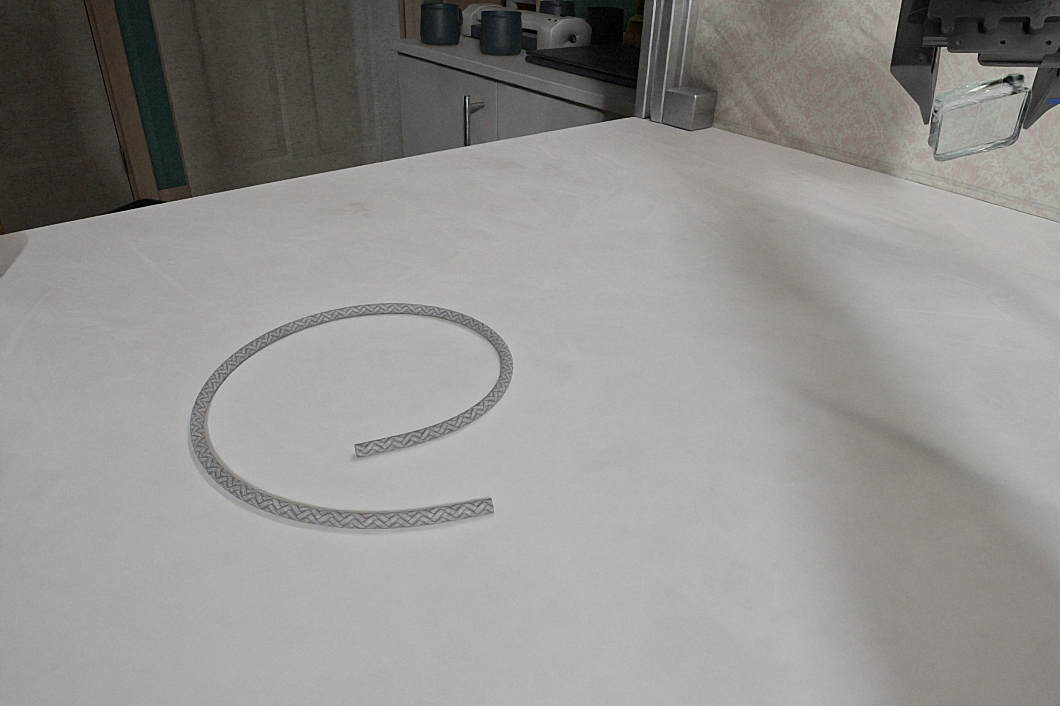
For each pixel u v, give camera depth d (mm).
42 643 200
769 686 195
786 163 638
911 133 593
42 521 241
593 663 201
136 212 496
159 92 2551
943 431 298
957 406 314
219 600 216
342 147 2656
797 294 408
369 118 2674
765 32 668
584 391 318
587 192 553
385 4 2523
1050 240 494
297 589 220
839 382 329
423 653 202
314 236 464
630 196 547
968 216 532
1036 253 472
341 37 2476
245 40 2282
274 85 2405
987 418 307
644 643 207
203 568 226
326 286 402
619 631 210
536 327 367
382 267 425
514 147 659
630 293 403
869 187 585
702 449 285
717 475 271
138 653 199
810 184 587
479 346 349
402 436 278
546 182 572
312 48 2434
